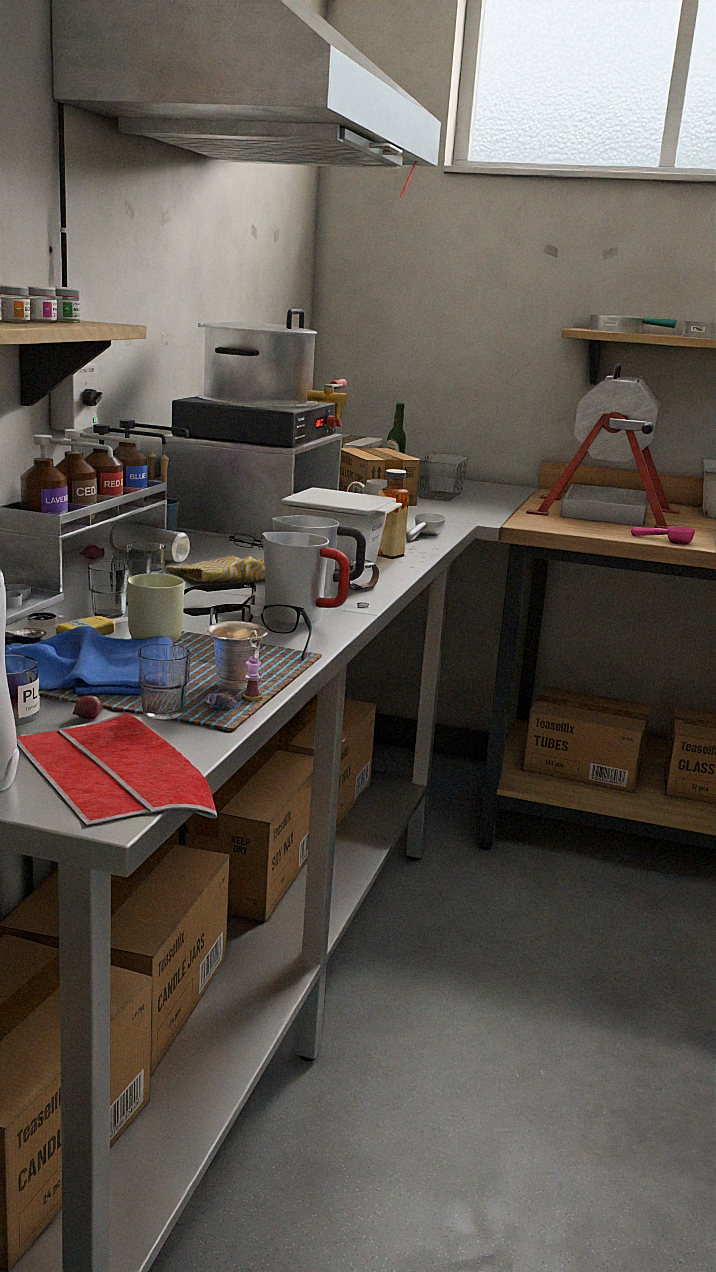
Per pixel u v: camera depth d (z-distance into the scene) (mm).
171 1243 1745
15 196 1892
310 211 3247
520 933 2653
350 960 2500
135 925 1779
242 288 2858
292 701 1516
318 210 3300
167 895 1872
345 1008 2333
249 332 2336
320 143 2094
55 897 1844
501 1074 2169
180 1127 1672
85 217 2108
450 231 3208
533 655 3415
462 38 3147
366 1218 1815
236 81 1852
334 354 3403
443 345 3301
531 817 3250
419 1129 2013
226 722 1391
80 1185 1253
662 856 3074
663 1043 2295
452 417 3351
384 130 2132
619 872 2970
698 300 3070
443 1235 1794
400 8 3088
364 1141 1976
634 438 2796
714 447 3161
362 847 2539
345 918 2250
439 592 2726
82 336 1772
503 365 3267
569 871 2957
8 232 1888
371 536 2177
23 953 1689
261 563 2072
